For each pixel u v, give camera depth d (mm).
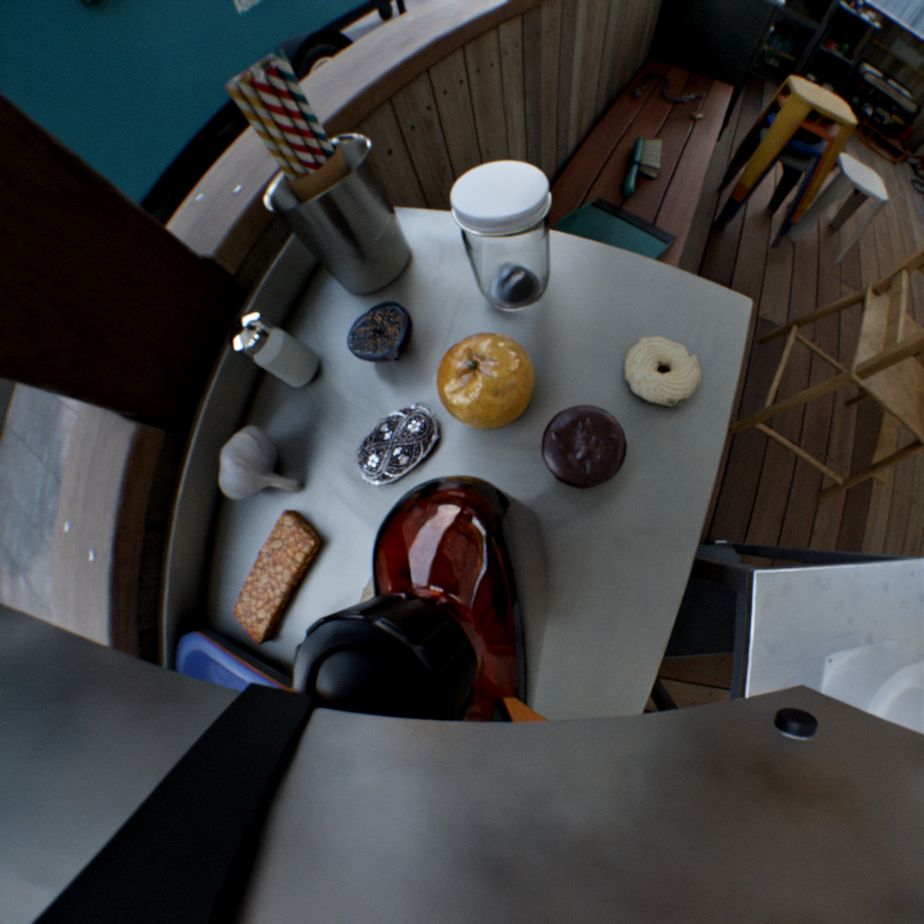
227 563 224
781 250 1338
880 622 364
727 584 407
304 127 97
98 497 119
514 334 266
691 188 801
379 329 225
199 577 210
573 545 263
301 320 244
